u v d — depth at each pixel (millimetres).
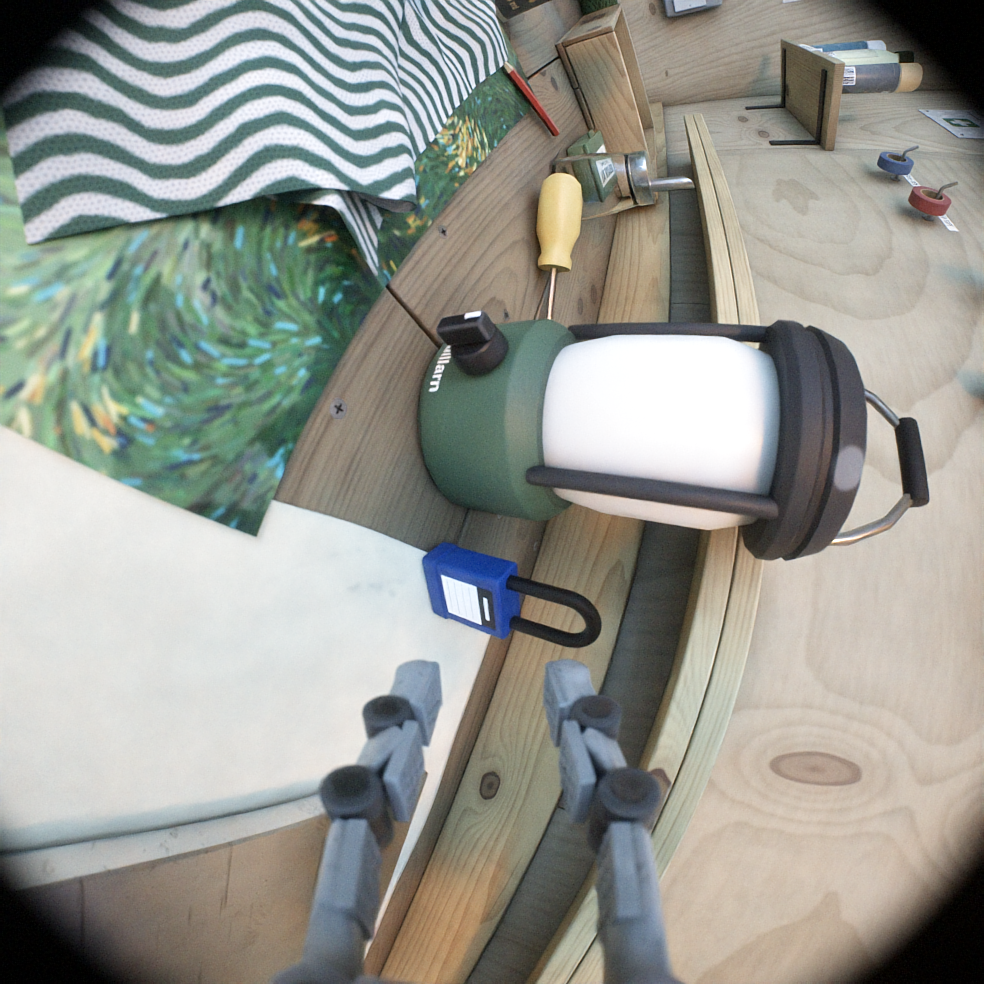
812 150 355
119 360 61
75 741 50
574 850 210
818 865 111
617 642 278
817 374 81
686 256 400
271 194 81
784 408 92
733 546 174
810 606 200
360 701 157
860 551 190
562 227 222
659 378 118
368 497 152
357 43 72
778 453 97
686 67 519
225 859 72
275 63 54
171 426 77
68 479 55
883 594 169
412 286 153
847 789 128
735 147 450
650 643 264
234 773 97
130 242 55
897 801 103
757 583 159
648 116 454
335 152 80
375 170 95
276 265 94
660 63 537
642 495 122
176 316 72
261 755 108
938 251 193
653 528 301
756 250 334
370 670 162
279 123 63
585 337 167
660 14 409
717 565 174
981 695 95
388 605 168
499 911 187
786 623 205
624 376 125
